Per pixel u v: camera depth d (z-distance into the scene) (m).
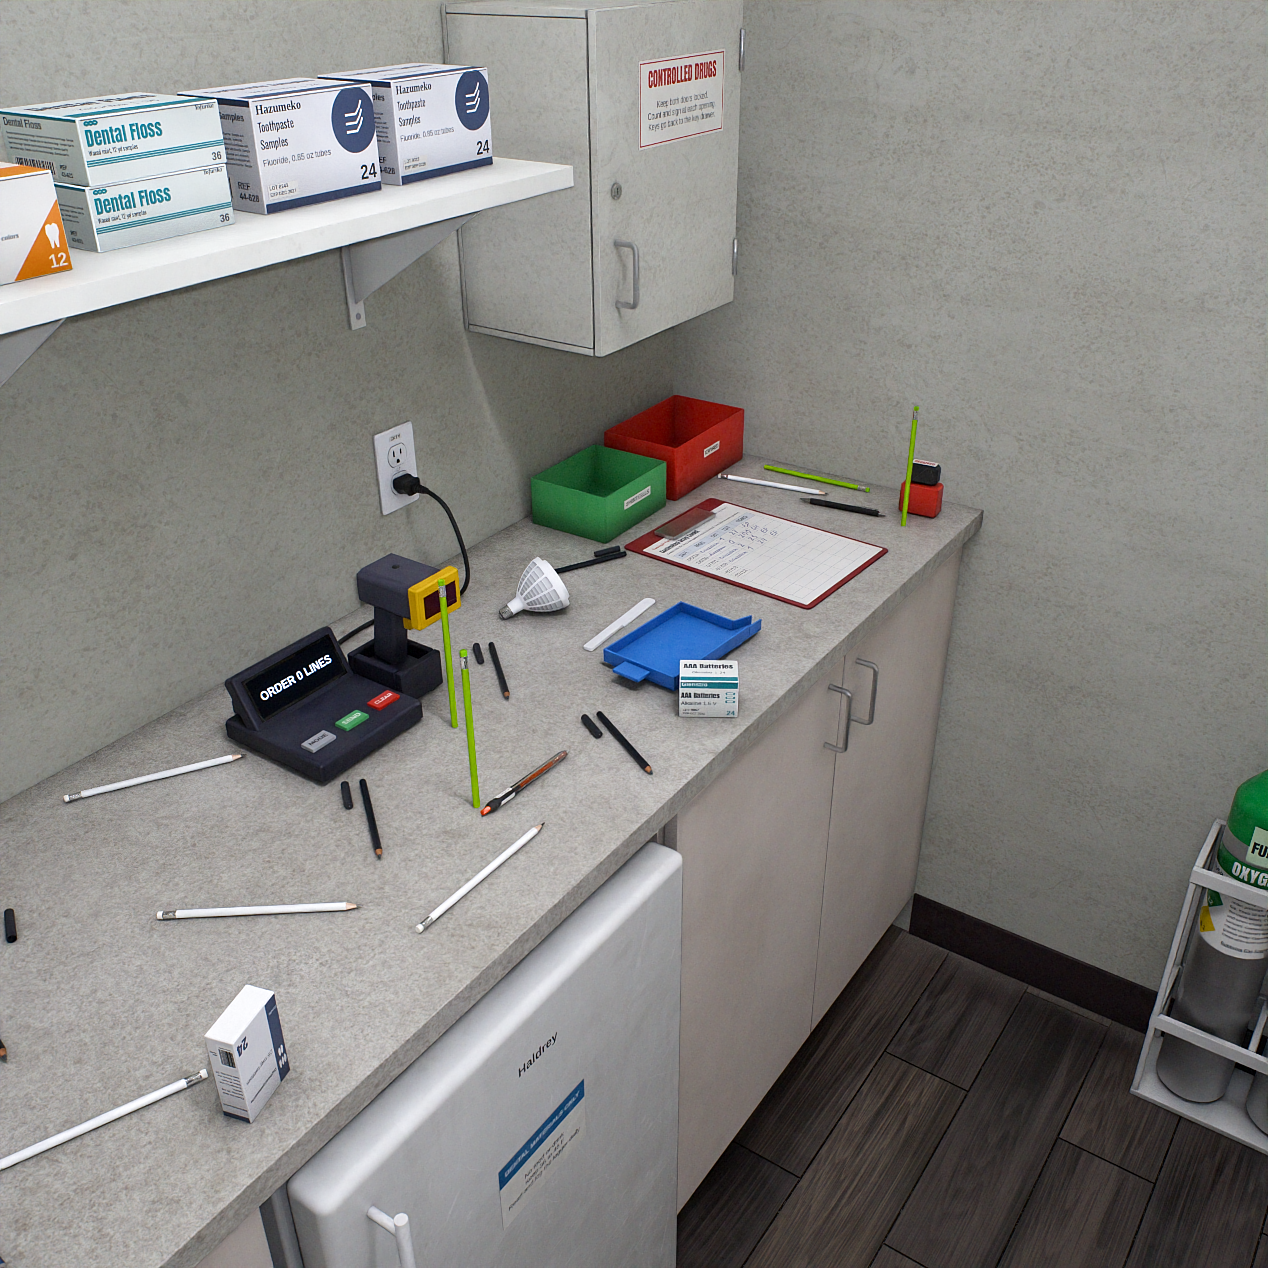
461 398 1.749
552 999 1.210
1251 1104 2.004
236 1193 0.912
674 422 2.191
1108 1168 1.957
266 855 1.243
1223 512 1.748
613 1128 1.420
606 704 1.477
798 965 1.914
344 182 1.223
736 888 1.614
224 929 1.152
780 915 1.782
